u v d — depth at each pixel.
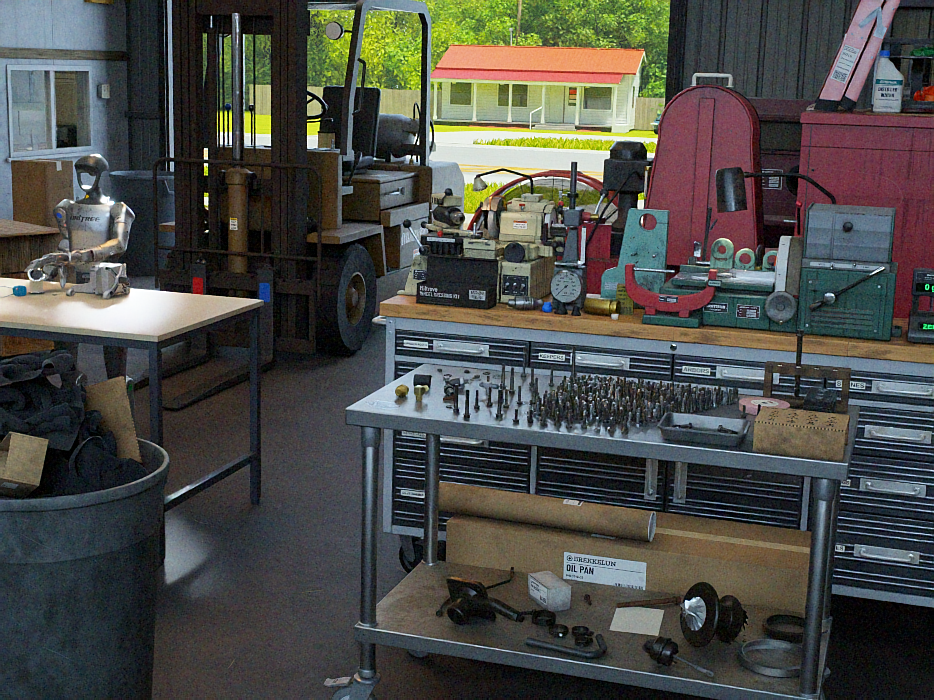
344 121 8.101
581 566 3.956
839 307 4.130
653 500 4.378
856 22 5.380
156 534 3.179
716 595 3.433
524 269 4.533
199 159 7.788
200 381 7.484
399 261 8.987
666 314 4.254
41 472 2.860
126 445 3.227
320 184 7.583
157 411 4.636
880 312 4.099
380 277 8.631
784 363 3.587
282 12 7.553
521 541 4.004
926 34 10.103
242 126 7.793
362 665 3.570
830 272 4.126
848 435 3.297
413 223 9.171
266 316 7.773
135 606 3.118
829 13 10.284
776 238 9.321
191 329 4.786
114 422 3.243
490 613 3.587
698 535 4.010
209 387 7.158
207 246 8.019
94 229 5.627
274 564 4.799
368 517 3.486
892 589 4.195
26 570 2.939
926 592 4.165
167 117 11.919
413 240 9.198
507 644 3.459
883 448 4.126
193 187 7.923
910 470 4.112
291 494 5.579
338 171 8.151
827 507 3.123
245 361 8.012
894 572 4.184
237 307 5.135
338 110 9.315
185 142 7.881
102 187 11.976
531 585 3.754
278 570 4.743
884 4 5.684
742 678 3.304
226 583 4.612
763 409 3.226
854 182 5.344
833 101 5.430
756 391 4.212
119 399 3.229
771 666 3.319
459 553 4.076
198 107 7.852
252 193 7.969
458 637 3.493
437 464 3.939
